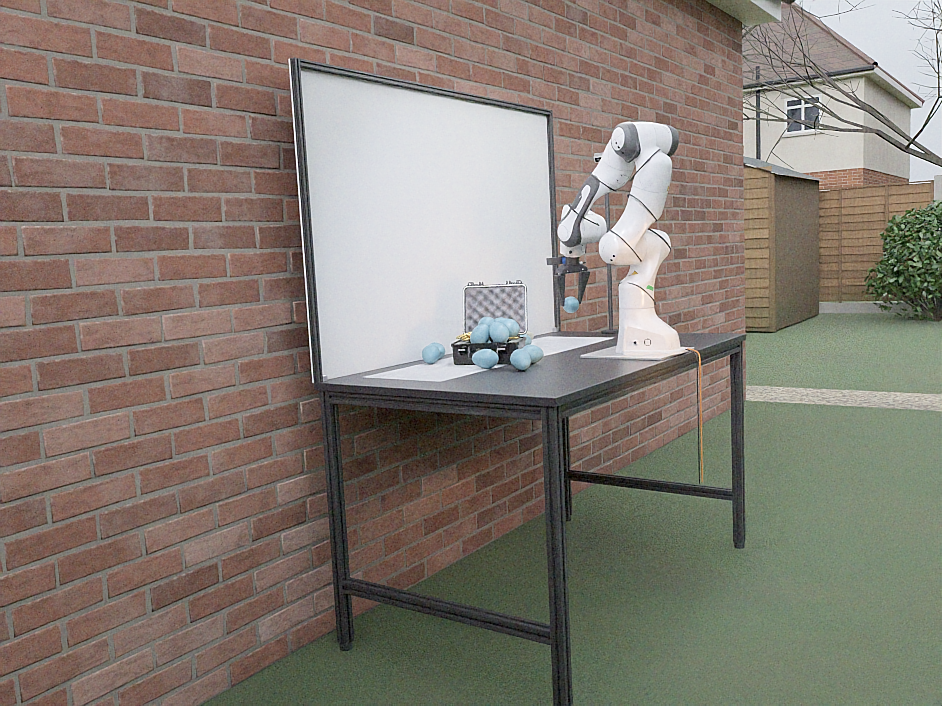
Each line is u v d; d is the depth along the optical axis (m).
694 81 5.244
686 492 3.388
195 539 2.302
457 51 3.217
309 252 2.464
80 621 2.036
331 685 2.403
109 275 2.073
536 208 3.516
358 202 2.654
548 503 2.120
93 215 2.036
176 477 2.245
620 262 2.695
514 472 3.633
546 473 2.112
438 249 2.989
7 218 1.871
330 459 2.534
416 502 3.084
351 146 2.622
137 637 2.164
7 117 1.869
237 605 2.426
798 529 3.477
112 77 2.066
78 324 2.014
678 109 5.039
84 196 2.017
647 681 2.337
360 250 2.667
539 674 2.405
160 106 2.177
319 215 2.520
